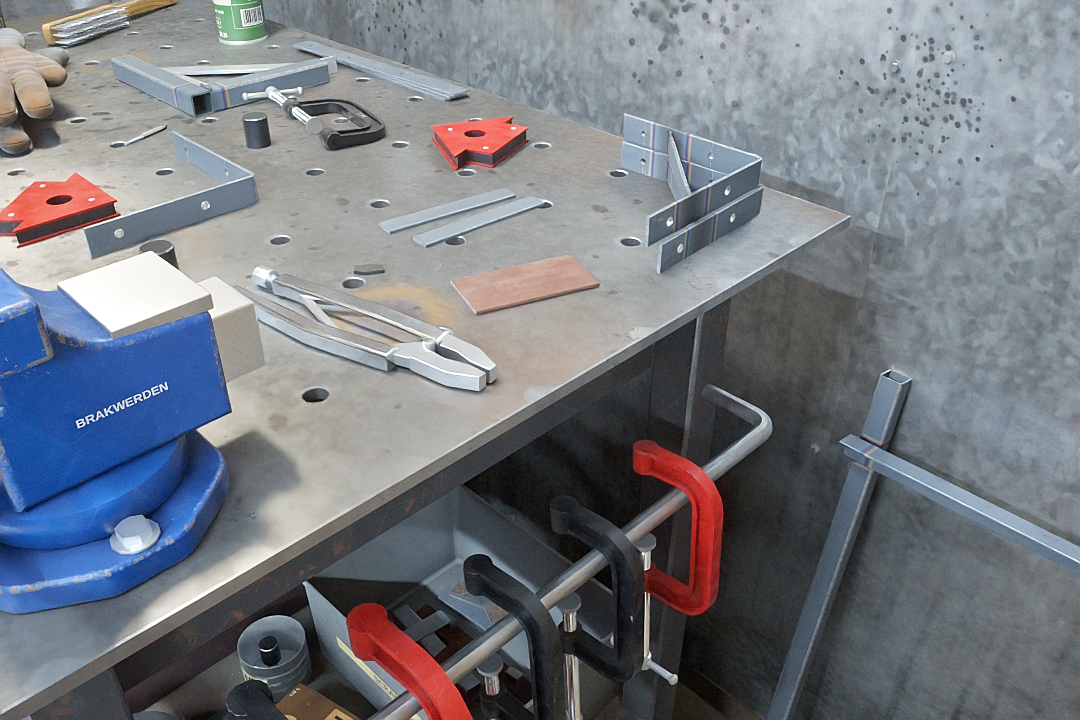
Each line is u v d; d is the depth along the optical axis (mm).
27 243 752
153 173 877
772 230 784
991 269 849
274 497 505
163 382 459
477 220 788
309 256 738
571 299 685
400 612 1282
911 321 929
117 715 529
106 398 440
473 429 556
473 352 603
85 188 811
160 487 466
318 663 1245
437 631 1284
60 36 1224
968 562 993
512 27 1165
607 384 860
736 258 741
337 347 614
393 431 554
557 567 1220
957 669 1060
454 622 1282
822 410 1055
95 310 448
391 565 1298
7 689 400
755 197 793
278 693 1184
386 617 623
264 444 542
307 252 744
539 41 1141
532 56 1160
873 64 853
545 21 1121
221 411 492
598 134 970
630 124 873
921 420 966
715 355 884
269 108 1033
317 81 1096
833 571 1049
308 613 1316
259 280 688
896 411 959
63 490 444
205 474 492
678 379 885
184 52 1217
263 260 732
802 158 945
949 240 867
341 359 617
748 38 934
